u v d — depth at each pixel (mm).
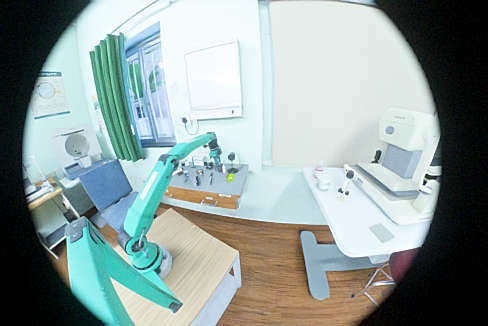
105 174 967
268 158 1050
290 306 561
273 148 962
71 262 61
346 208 432
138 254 333
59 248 744
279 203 1080
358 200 455
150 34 817
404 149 327
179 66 810
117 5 641
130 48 928
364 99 636
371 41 466
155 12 650
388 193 372
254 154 951
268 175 994
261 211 1172
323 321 419
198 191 709
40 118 713
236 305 614
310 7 499
